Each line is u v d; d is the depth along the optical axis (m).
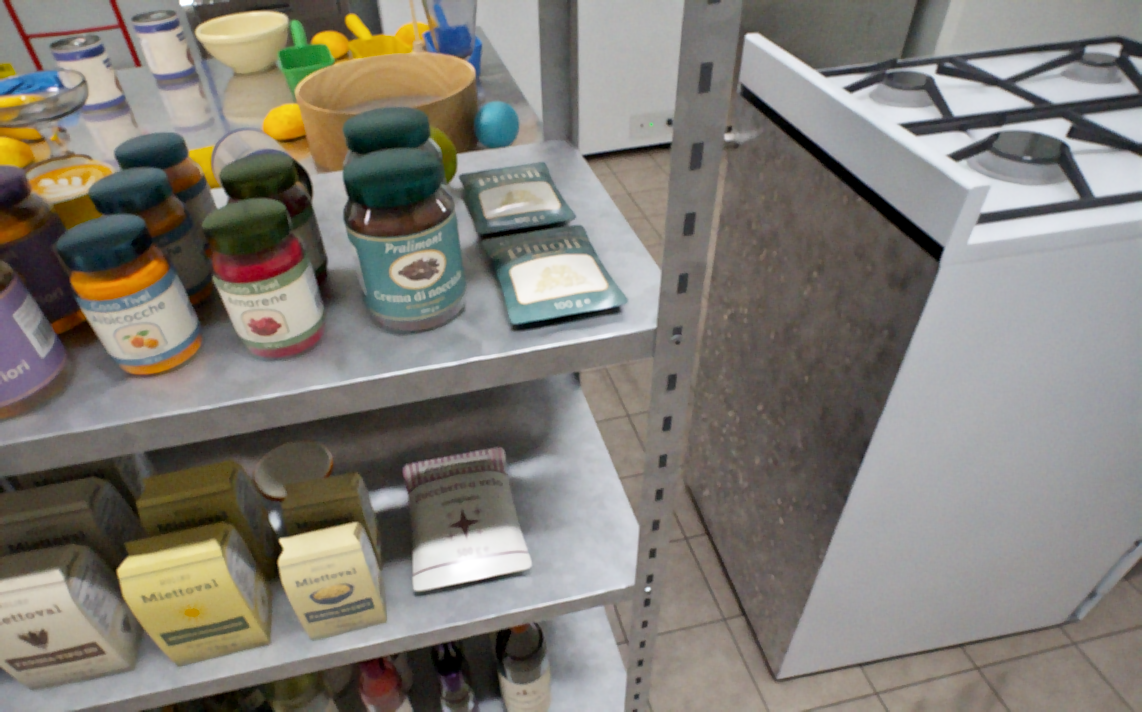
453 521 0.831
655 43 2.668
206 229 0.490
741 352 1.167
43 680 0.740
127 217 0.512
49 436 0.505
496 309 0.588
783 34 2.599
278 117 0.986
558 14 0.757
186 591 0.685
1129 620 1.313
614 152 3.023
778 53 0.912
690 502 1.582
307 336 0.546
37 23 2.793
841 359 0.865
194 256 0.594
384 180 0.497
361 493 0.790
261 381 0.535
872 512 0.932
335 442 1.009
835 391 0.890
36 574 0.665
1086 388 0.831
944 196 0.647
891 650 1.237
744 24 2.546
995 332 0.741
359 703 1.119
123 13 2.831
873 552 1.002
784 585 1.140
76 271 0.509
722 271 1.194
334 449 0.998
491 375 0.555
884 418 0.805
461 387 0.556
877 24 2.649
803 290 0.931
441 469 0.906
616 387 1.887
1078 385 0.824
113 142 1.039
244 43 1.184
